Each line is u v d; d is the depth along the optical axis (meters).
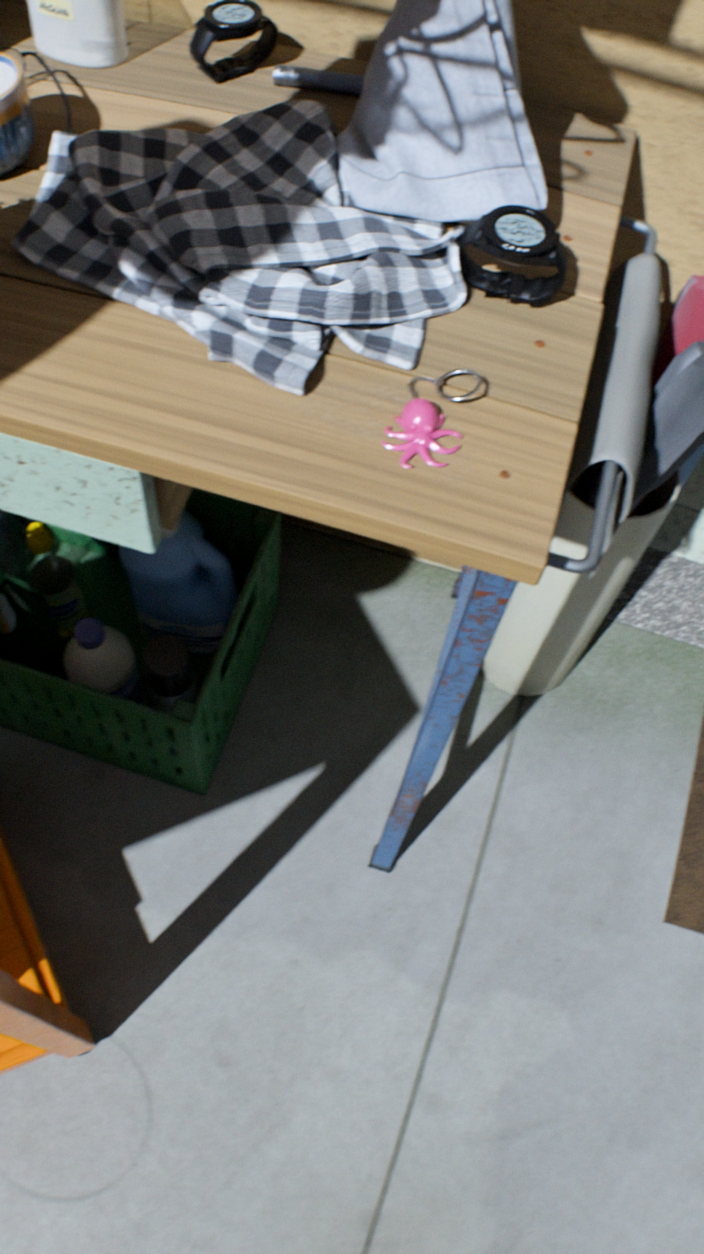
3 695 1.258
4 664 1.154
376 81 0.687
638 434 0.722
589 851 1.328
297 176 0.717
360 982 1.240
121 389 0.645
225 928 1.266
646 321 0.762
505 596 0.658
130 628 1.452
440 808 1.352
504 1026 1.218
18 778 1.349
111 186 0.698
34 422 0.631
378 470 0.621
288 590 1.499
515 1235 1.099
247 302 0.636
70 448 0.643
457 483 0.618
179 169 0.686
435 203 0.710
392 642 1.466
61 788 1.345
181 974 1.237
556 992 1.239
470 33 0.612
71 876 1.289
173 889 1.288
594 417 0.734
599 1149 1.147
